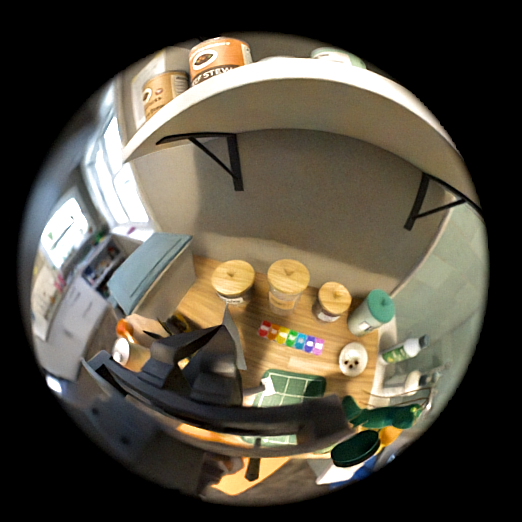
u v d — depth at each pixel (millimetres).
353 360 248
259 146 201
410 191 108
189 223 466
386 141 57
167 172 315
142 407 562
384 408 54
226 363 55
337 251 307
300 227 310
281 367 286
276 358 305
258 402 225
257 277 493
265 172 242
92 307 1060
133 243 1046
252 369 290
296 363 288
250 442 140
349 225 245
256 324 377
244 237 412
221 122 99
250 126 140
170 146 146
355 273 324
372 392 183
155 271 294
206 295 459
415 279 201
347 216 233
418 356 334
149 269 296
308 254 358
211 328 113
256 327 370
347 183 185
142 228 867
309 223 291
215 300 443
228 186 300
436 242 103
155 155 269
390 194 145
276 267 322
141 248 379
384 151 95
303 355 299
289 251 380
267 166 230
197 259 592
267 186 266
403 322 322
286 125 132
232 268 385
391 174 117
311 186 226
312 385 237
